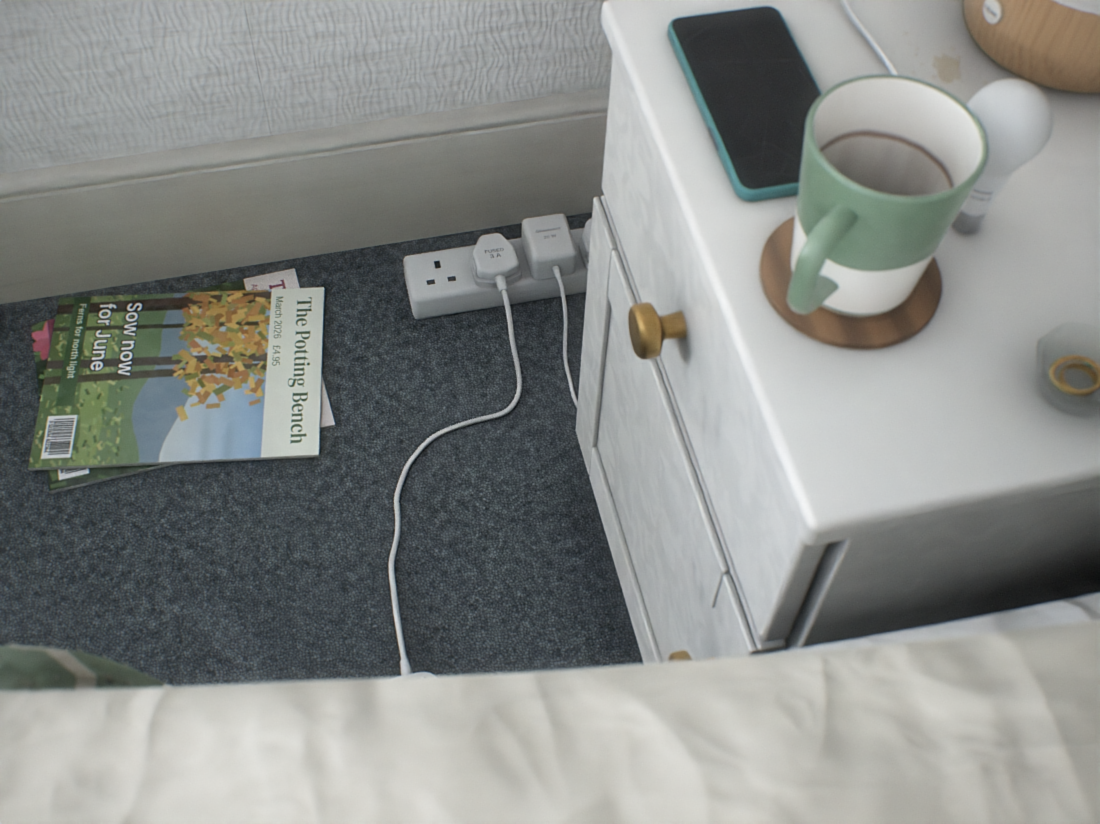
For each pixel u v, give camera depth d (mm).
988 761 381
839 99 617
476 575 1186
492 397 1300
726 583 760
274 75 1213
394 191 1349
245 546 1197
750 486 694
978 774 378
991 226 702
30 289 1344
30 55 1135
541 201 1413
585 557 1200
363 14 1180
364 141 1283
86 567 1181
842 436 622
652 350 759
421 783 369
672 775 374
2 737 404
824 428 624
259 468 1246
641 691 409
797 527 629
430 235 1417
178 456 1240
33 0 1092
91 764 395
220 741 391
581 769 377
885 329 652
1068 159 733
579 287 1367
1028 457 618
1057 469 614
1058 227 703
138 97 1198
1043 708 395
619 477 1045
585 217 1442
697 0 805
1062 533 675
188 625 1151
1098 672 409
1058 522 662
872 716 395
